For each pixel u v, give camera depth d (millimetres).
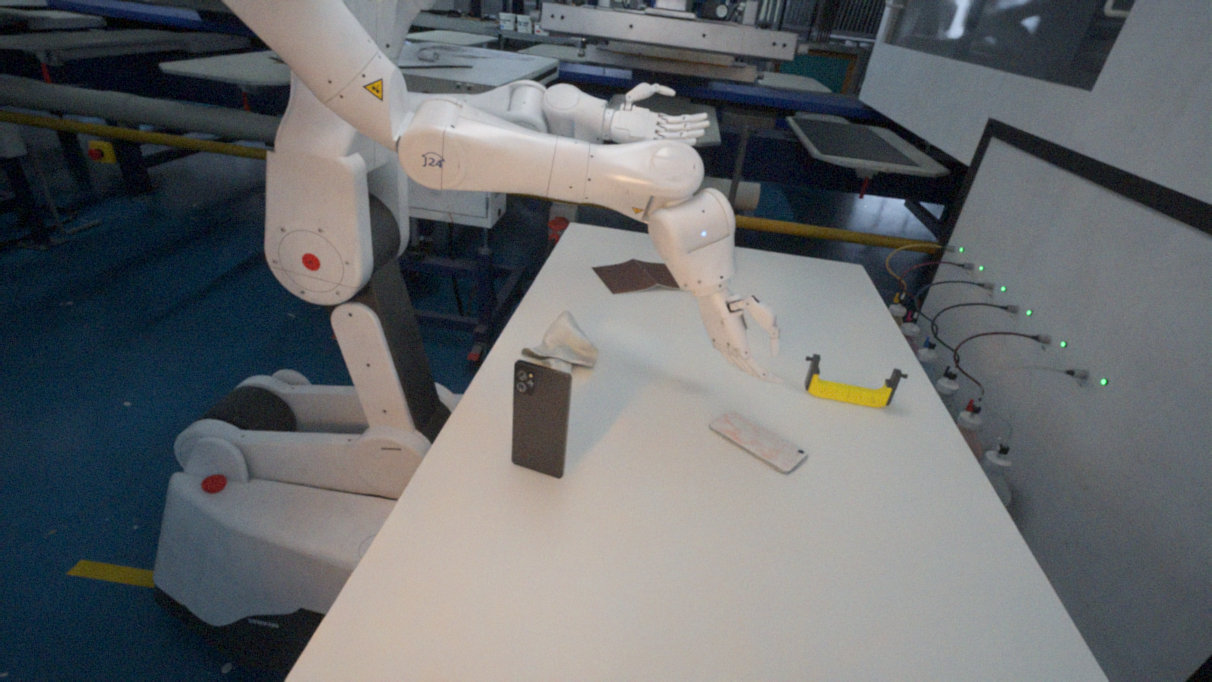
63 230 2843
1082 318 1297
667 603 653
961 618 678
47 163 3679
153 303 2439
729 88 3209
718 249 800
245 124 2207
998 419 1535
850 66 4935
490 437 855
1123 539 1113
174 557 1210
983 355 1644
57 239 2814
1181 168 1096
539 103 1117
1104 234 1272
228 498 1144
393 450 1134
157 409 1902
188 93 2930
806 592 685
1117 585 1112
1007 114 1688
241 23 3333
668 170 781
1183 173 1090
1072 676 633
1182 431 1028
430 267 2168
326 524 1115
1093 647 1145
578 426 898
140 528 1520
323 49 665
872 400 1017
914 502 834
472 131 750
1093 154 1324
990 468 1344
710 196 798
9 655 1234
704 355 1117
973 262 1767
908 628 659
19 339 2141
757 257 1584
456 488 765
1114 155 1262
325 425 1345
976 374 1663
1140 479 1095
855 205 4845
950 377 1592
